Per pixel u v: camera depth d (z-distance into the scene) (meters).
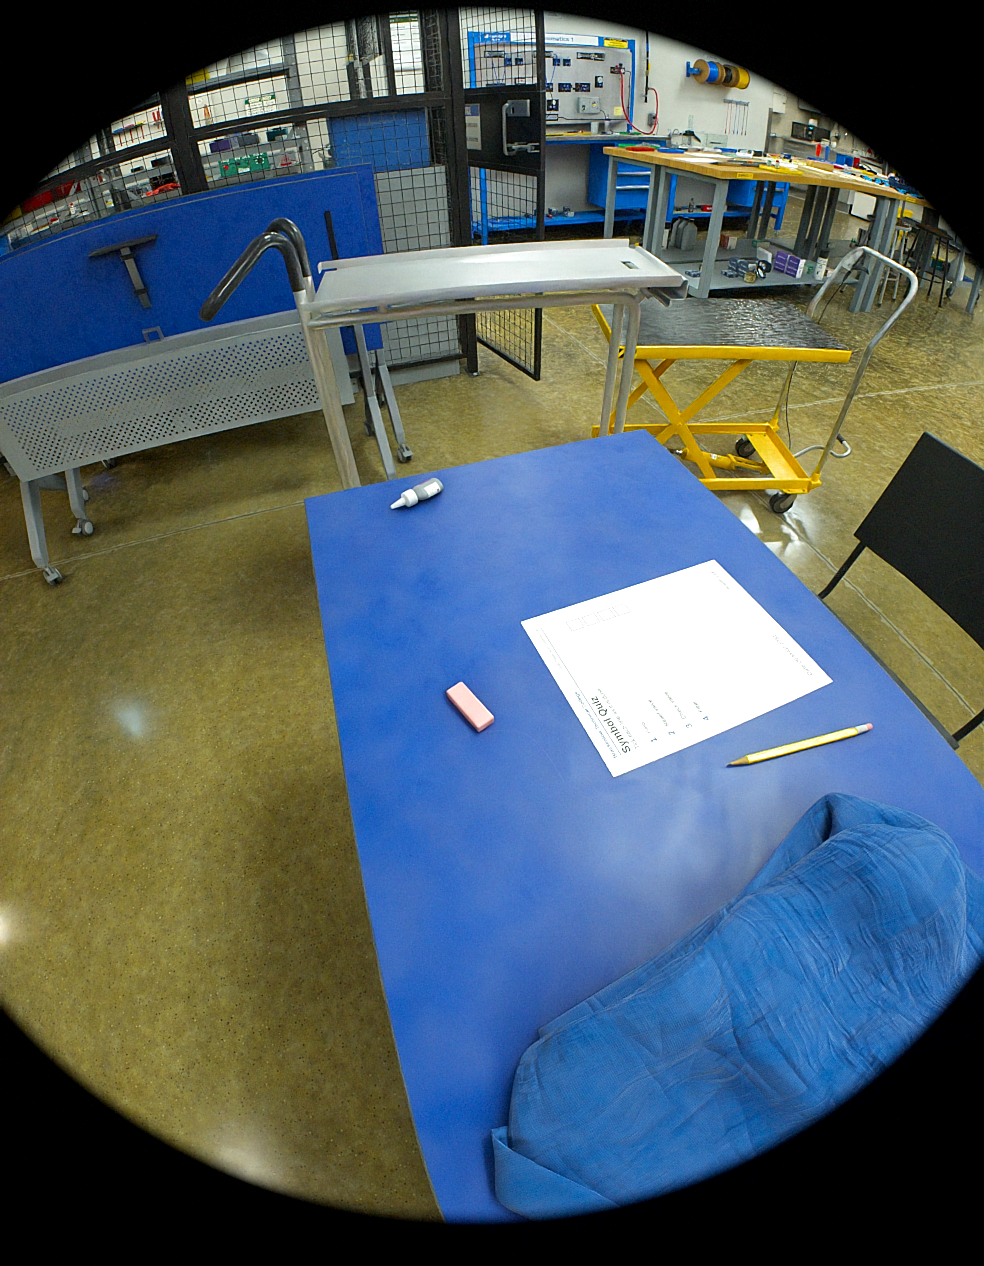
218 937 1.070
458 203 2.213
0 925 1.064
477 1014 0.379
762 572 0.677
